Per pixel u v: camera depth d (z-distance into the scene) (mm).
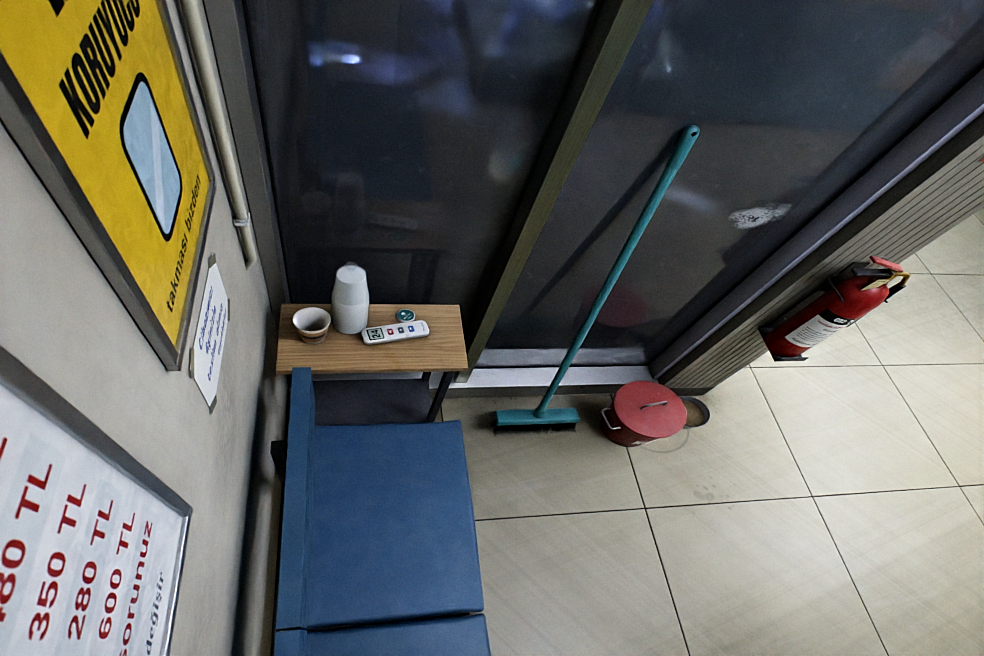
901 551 1966
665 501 1935
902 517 2046
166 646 545
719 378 2072
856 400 2336
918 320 2690
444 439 1476
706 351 1834
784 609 1784
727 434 2137
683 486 1979
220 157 812
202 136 675
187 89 611
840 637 1760
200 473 722
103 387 430
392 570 1269
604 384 2067
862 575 1892
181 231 608
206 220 695
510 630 1625
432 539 1322
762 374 2338
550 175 1078
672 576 1789
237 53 796
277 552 1561
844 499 2051
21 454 307
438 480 1408
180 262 604
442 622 1224
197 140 672
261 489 1257
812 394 2318
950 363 2552
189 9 614
